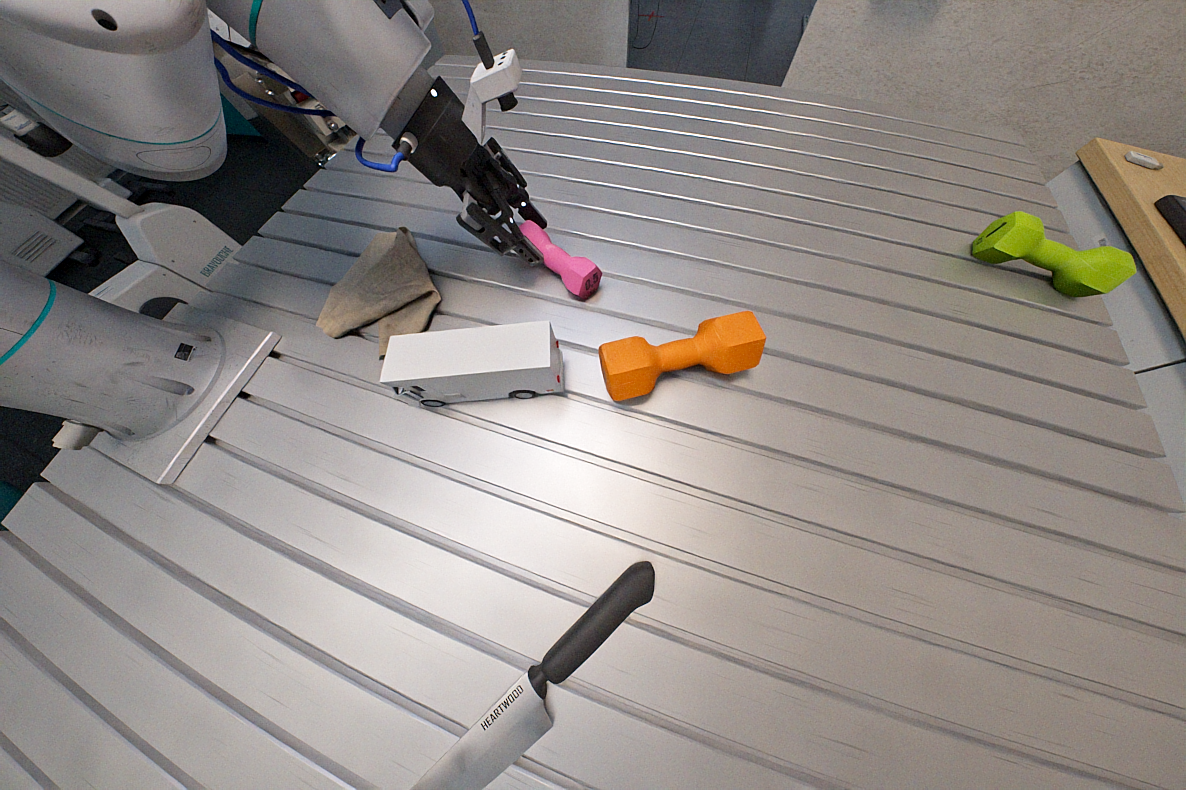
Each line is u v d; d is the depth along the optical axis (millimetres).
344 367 331
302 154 979
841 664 213
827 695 207
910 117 486
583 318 343
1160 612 210
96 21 103
